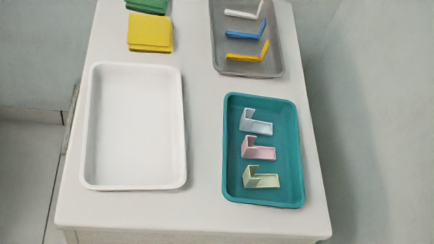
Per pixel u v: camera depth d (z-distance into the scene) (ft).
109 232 2.003
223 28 2.670
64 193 1.879
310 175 2.206
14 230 4.343
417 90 2.525
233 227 1.958
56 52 4.081
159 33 2.456
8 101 4.727
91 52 2.347
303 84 2.556
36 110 4.843
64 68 4.283
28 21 3.728
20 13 3.645
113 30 2.471
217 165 2.120
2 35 3.858
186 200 1.982
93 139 2.040
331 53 3.762
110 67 2.242
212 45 2.475
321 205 2.122
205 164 2.109
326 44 3.886
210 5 2.662
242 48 2.608
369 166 2.981
